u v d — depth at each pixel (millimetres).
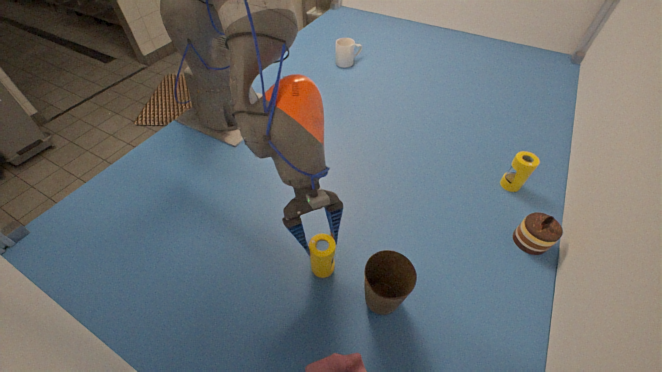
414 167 1006
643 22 913
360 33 1625
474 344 670
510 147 1063
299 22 2444
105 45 3355
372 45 1539
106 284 763
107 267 791
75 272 783
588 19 1350
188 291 750
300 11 2402
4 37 3497
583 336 566
